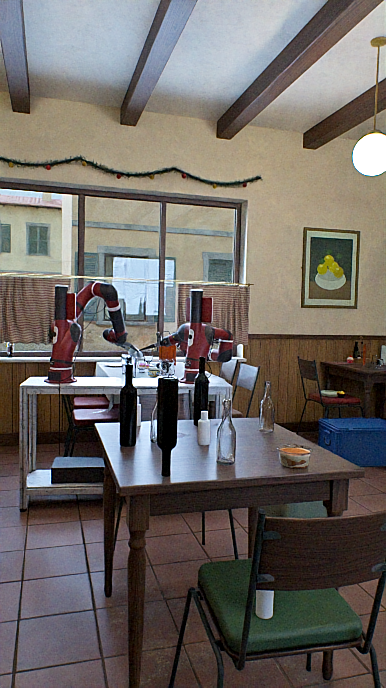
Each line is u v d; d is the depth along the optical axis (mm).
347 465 1660
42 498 3264
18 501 3203
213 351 3792
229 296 4900
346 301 5303
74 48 3508
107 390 3058
